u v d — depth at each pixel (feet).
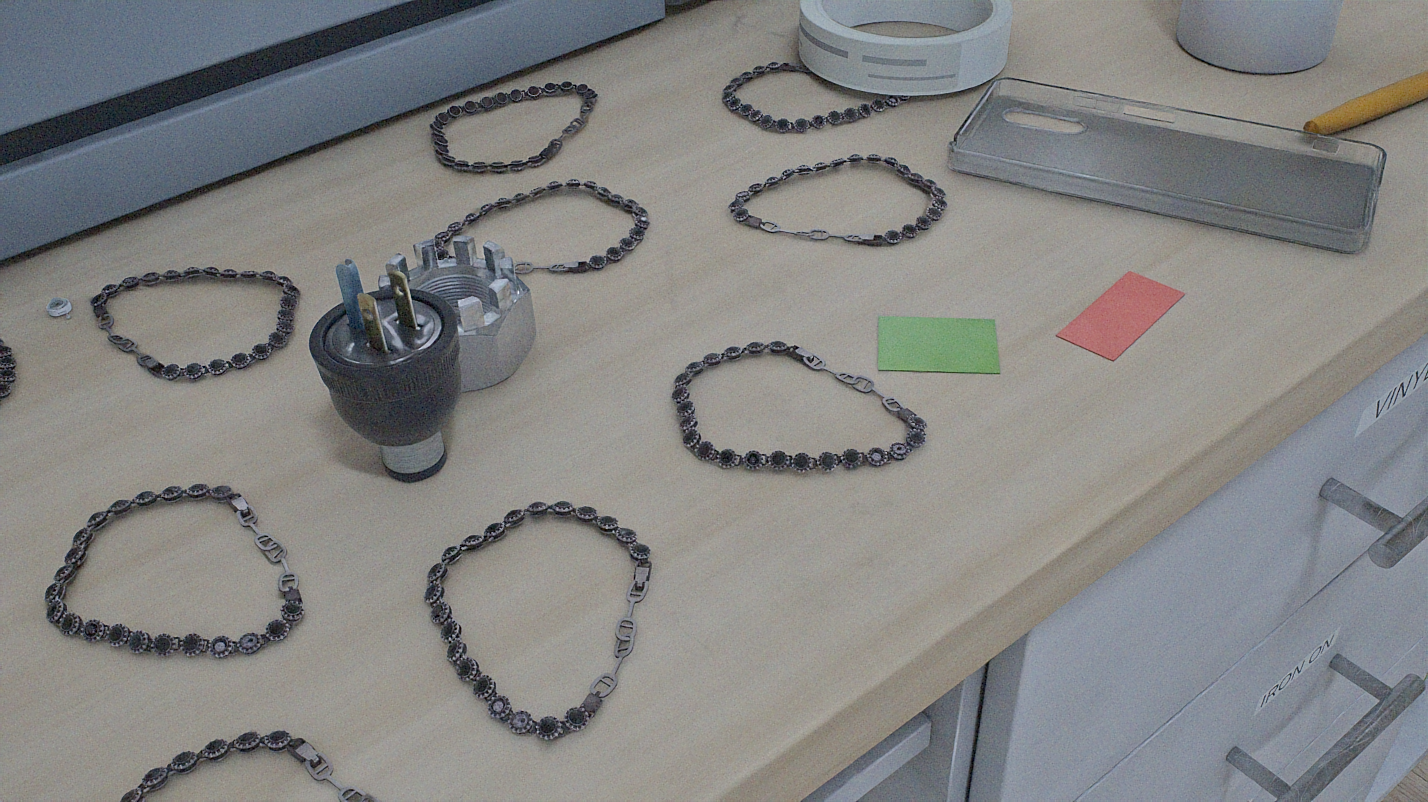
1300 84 1.928
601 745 1.098
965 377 1.445
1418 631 2.822
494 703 1.121
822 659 1.158
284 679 1.162
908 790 1.812
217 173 1.785
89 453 1.402
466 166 1.812
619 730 1.108
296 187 1.808
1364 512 1.849
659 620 1.198
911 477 1.328
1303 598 2.118
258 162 1.815
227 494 1.330
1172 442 1.353
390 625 1.205
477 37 1.936
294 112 1.812
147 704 1.146
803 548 1.259
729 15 2.179
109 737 1.121
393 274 1.235
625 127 1.902
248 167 1.810
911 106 1.919
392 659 1.175
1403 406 1.950
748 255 1.641
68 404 1.466
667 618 1.200
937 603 1.201
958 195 1.729
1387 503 2.158
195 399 1.465
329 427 1.420
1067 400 1.409
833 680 1.140
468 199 1.767
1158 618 1.724
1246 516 1.746
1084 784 1.872
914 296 1.562
